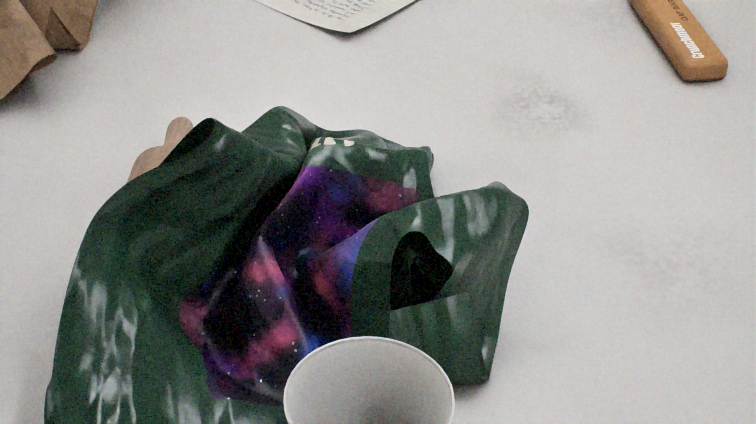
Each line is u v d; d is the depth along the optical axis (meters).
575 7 0.969
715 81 0.891
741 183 0.796
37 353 0.654
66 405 0.575
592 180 0.792
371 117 0.838
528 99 0.863
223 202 0.644
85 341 0.594
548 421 0.630
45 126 0.816
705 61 0.880
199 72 0.874
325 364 0.543
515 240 0.663
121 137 0.809
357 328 0.639
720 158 0.817
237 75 0.873
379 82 0.873
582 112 0.853
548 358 0.666
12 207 0.748
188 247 0.653
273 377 0.636
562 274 0.720
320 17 0.938
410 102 0.855
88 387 0.583
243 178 0.642
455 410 0.634
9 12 0.826
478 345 0.637
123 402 0.583
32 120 0.821
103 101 0.841
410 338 0.626
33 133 0.809
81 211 0.748
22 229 0.733
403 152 0.686
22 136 0.806
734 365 0.667
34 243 0.723
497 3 0.969
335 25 0.925
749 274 0.726
